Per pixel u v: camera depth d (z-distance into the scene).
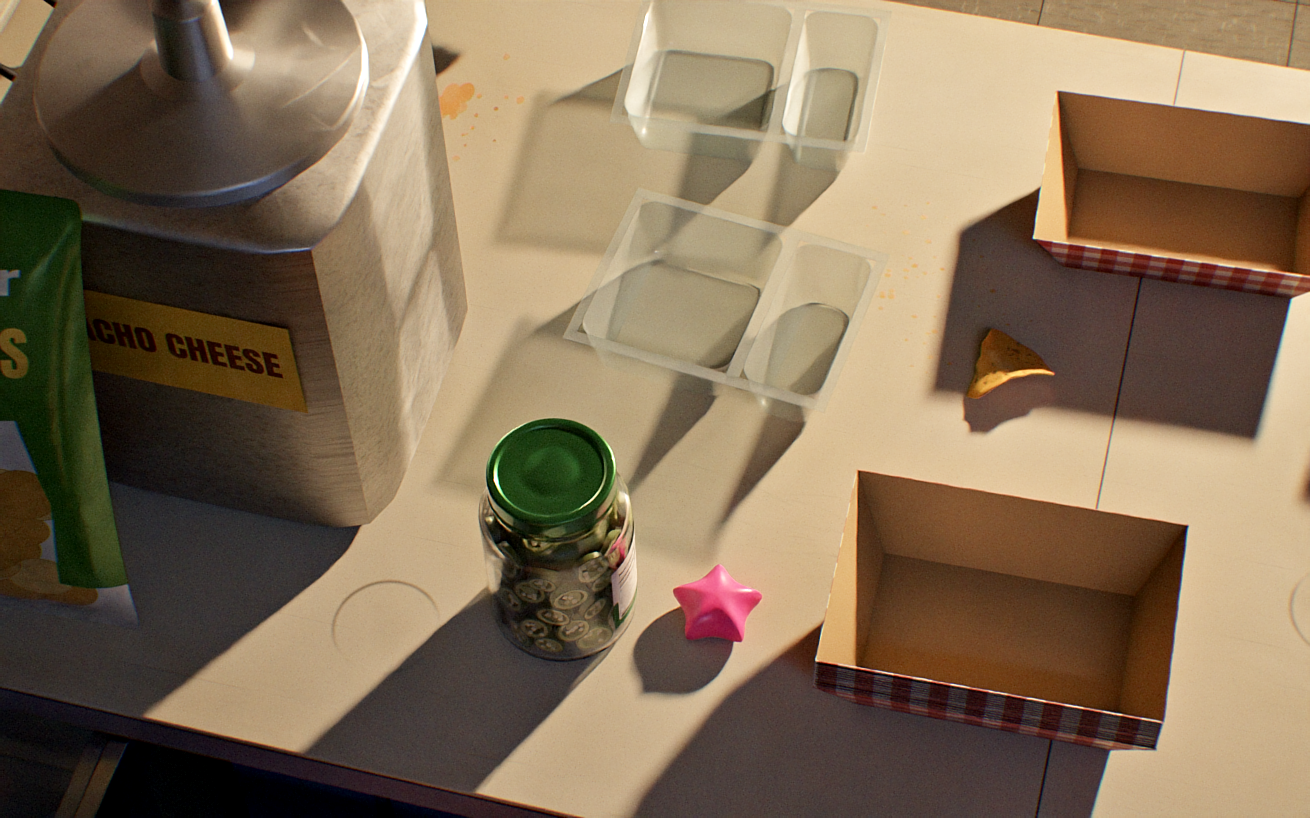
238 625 1.436
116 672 1.421
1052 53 1.678
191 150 1.273
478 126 1.657
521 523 1.312
